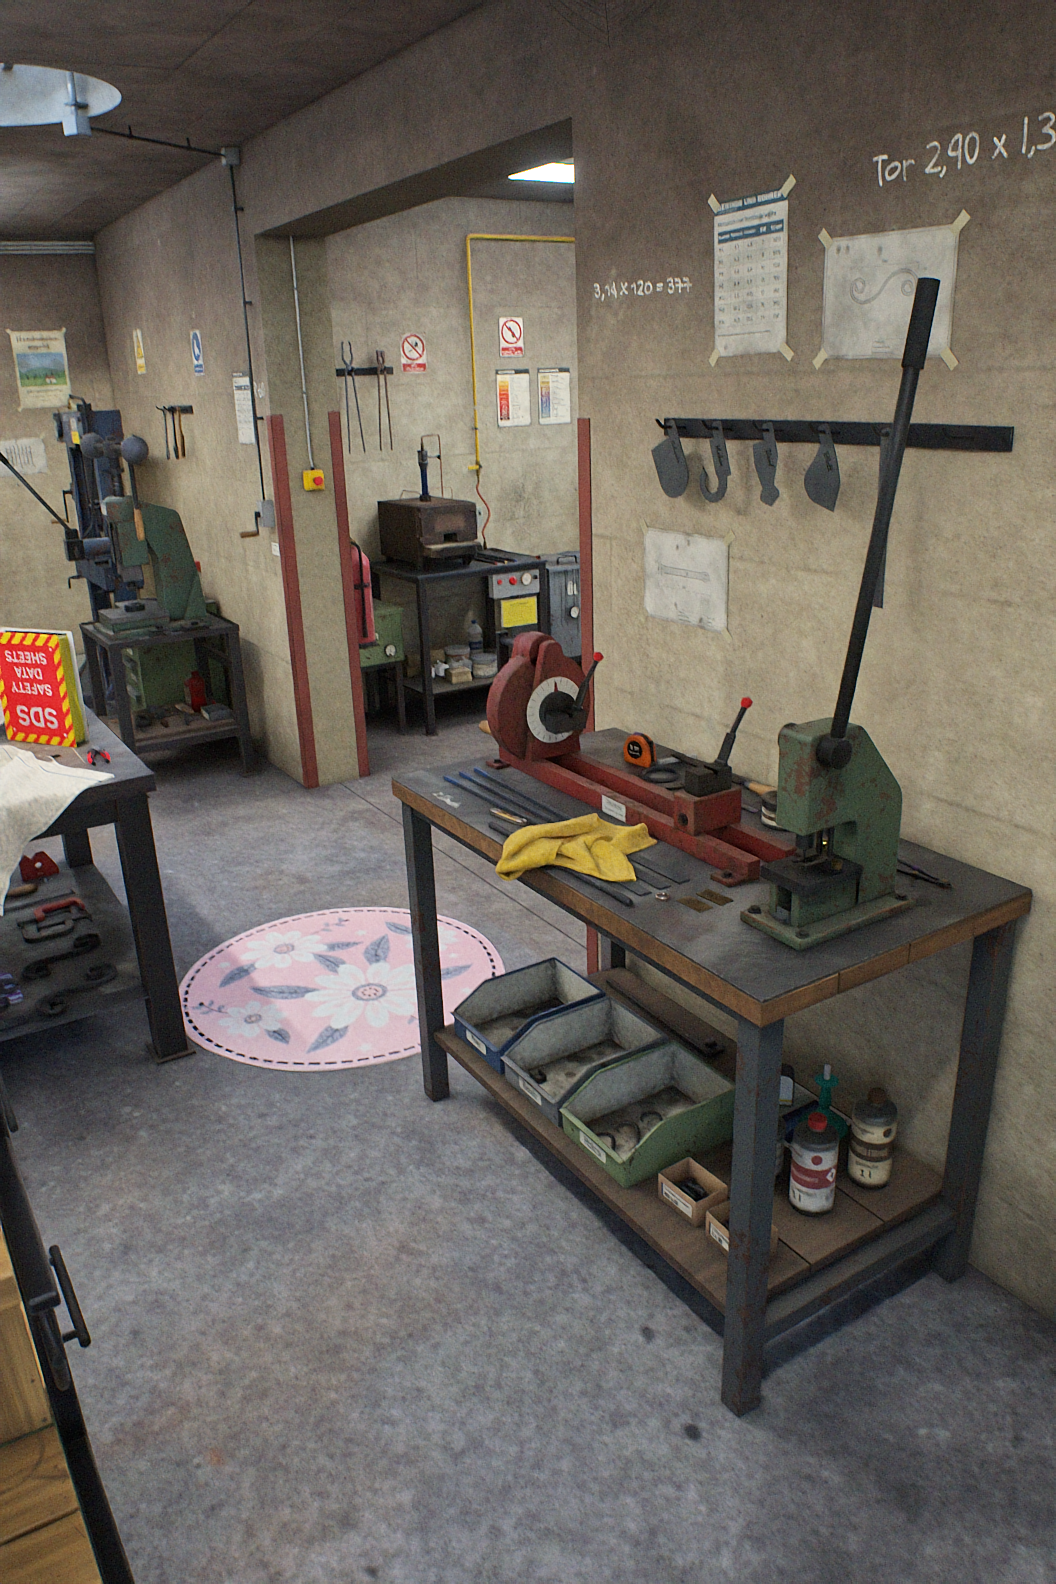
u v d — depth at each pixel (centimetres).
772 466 221.7
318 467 473.7
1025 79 164.8
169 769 547.1
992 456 184.9
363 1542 175.4
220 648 577.2
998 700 194.3
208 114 374.7
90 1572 81.4
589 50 246.6
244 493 503.9
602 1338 213.4
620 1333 214.4
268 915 392.1
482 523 620.6
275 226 413.9
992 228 175.4
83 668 661.5
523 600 590.2
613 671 290.9
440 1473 187.0
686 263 236.0
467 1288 226.9
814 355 212.3
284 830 466.6
